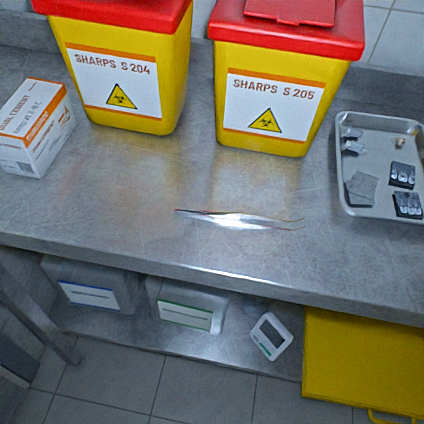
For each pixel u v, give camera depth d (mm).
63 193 482
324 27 386
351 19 398
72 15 406
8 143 446
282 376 956
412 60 580
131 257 437
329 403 1195
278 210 481
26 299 816
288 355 982
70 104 526
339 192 478
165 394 1190
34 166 473
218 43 409
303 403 1192
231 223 463
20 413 1143
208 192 493
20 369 1102
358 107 605
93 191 486
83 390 1186
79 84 493
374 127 573
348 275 433
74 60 461
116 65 454
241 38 391
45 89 489
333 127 575
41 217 460
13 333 1047
